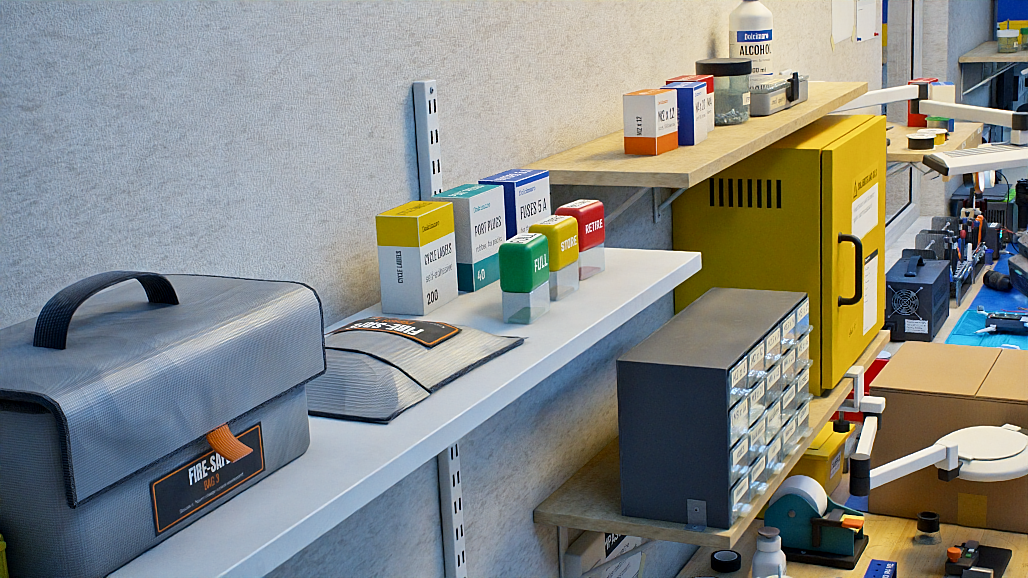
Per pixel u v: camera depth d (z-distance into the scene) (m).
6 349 0.859
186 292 0.981
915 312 3.600
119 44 1.108
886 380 2.560
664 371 1.750
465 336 1.220
